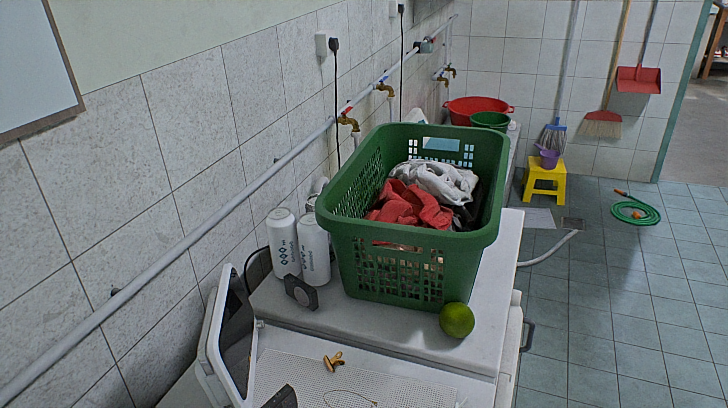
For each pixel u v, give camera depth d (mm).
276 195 1416
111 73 820
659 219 3061
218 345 725
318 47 1509
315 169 1643
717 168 3675
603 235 2956
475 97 3573
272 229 1053
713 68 6010
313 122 1576
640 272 2638
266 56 1258
